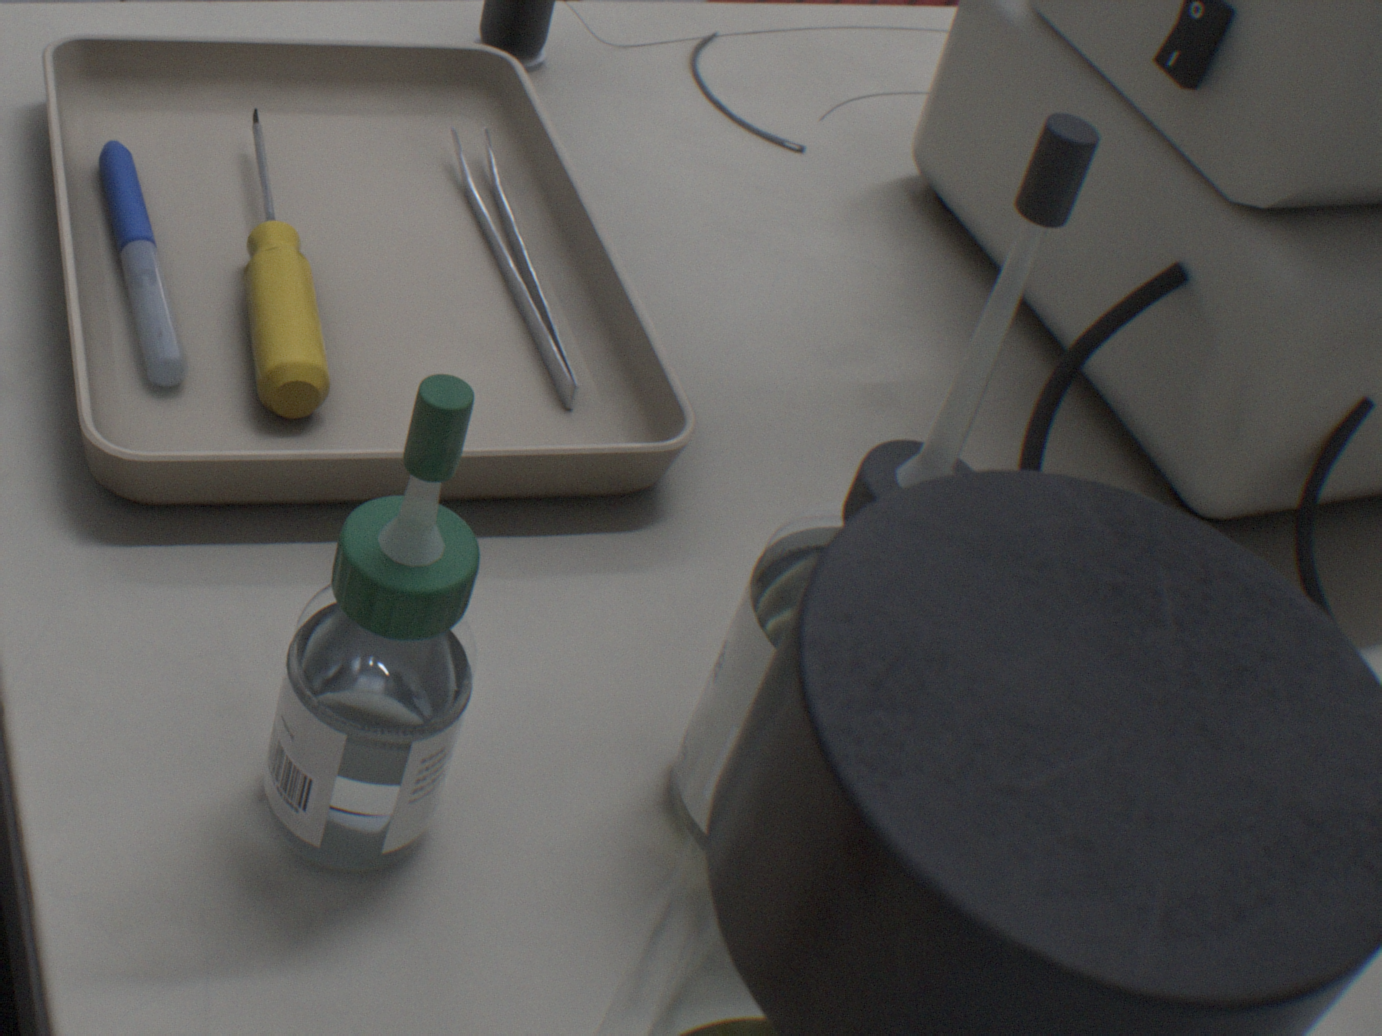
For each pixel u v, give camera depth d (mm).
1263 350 409
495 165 539
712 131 589
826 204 559
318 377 440
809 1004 151
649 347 458
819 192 564
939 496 174
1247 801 143
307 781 331
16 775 359
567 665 394
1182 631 160
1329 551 440
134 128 551
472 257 511
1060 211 269
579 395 465
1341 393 411
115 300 482
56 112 521
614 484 432
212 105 565
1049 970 129
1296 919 132
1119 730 150
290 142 552
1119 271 464
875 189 569
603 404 463
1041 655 157
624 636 403
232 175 535
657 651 399
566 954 332
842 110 609
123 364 461
